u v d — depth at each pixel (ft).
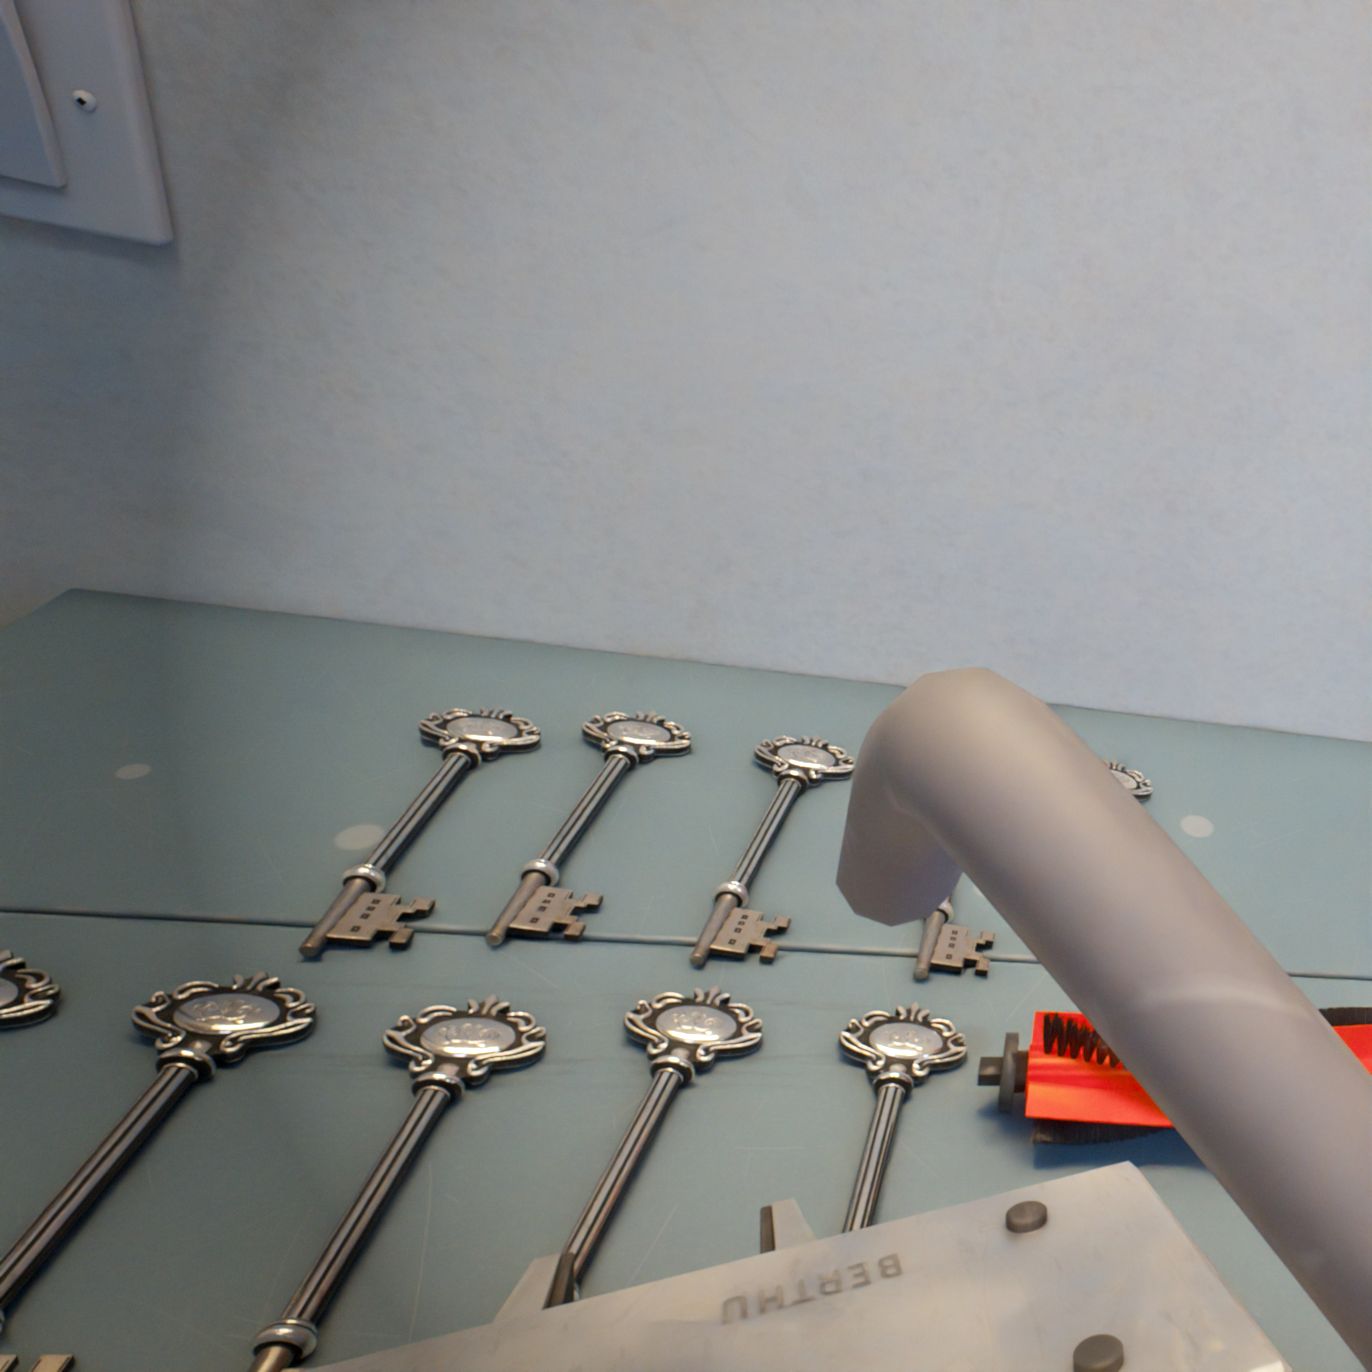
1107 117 1.307
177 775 1.139
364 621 1.432
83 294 1.198
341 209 1.205
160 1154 0.838
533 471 1.380
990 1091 1.079
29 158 1.097
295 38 1.125
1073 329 1.422
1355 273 1.457
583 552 1.442
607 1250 0.865
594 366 1.333
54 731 1.145
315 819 1.139
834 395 1.405
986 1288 0.477
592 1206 0.866
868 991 1.141
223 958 0.984
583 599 1.473
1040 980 1.215
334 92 1.153
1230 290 1.436
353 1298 0.793
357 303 1.252
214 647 1.311
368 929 1.030
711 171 1.256
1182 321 1.444
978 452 1.478
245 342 1.250
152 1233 0.793
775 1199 0.934
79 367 1.231
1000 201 1.330
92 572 1.339
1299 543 1.641
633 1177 0.918
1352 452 1.584
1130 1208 0.542
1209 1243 1.005
